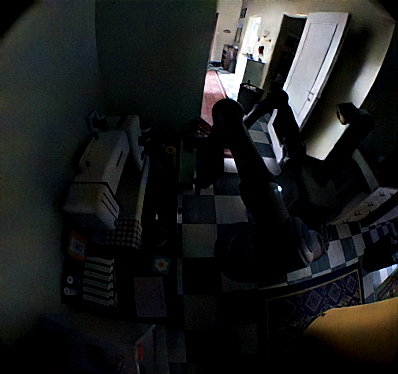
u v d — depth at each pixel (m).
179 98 0.840
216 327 0.954
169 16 0.425
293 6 1.017
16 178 0.245
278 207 0.247
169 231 0.602
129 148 0.510
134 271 0.498
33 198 0.328
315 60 1.031
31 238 0.302
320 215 0.441
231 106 0.362
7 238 0.192
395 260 0.876
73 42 0.298
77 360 0.180
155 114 0.914
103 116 0.414
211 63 4.721
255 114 0.685
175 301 0.463
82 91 0.517
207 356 0.801
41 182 0.369
